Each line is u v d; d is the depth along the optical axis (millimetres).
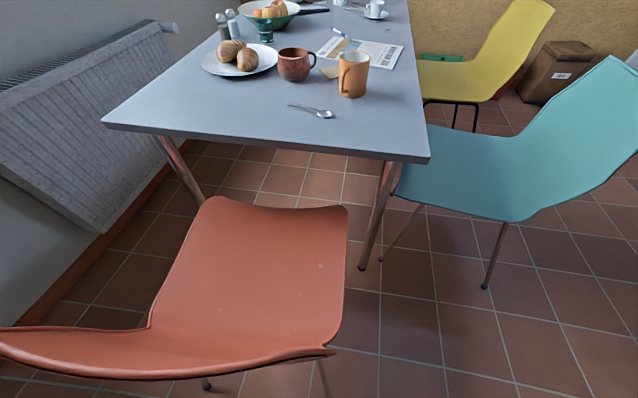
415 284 1116
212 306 613
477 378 904
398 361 930
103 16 1093
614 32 1944
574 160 732
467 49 2130
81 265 1114
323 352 341
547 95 2041
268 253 711
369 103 677
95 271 1137
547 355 956
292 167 1584
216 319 592
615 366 946
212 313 601
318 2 1316
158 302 597
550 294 1099
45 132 863
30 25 885
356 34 1020
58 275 1046
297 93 707
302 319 592
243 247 718
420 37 2113
